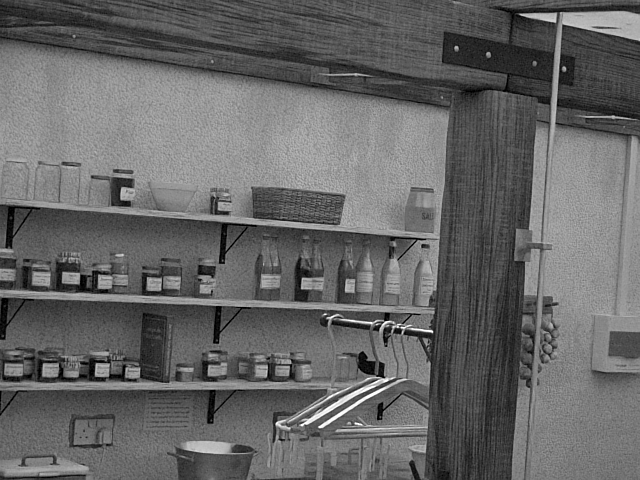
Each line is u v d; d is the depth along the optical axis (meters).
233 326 5.339
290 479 5.487
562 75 2.791
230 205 5.085
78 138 4.925
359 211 5.676
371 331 2.947
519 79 2.725
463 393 2.670
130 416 5.090
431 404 2.737
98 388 4.763
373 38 2.509
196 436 5.260
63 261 4.742
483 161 2.664
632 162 6.590
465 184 2.699
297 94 5.473
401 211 5.807
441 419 2.713
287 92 5.445
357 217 5.672
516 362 2.719
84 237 4.954
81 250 4.949
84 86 4.931
